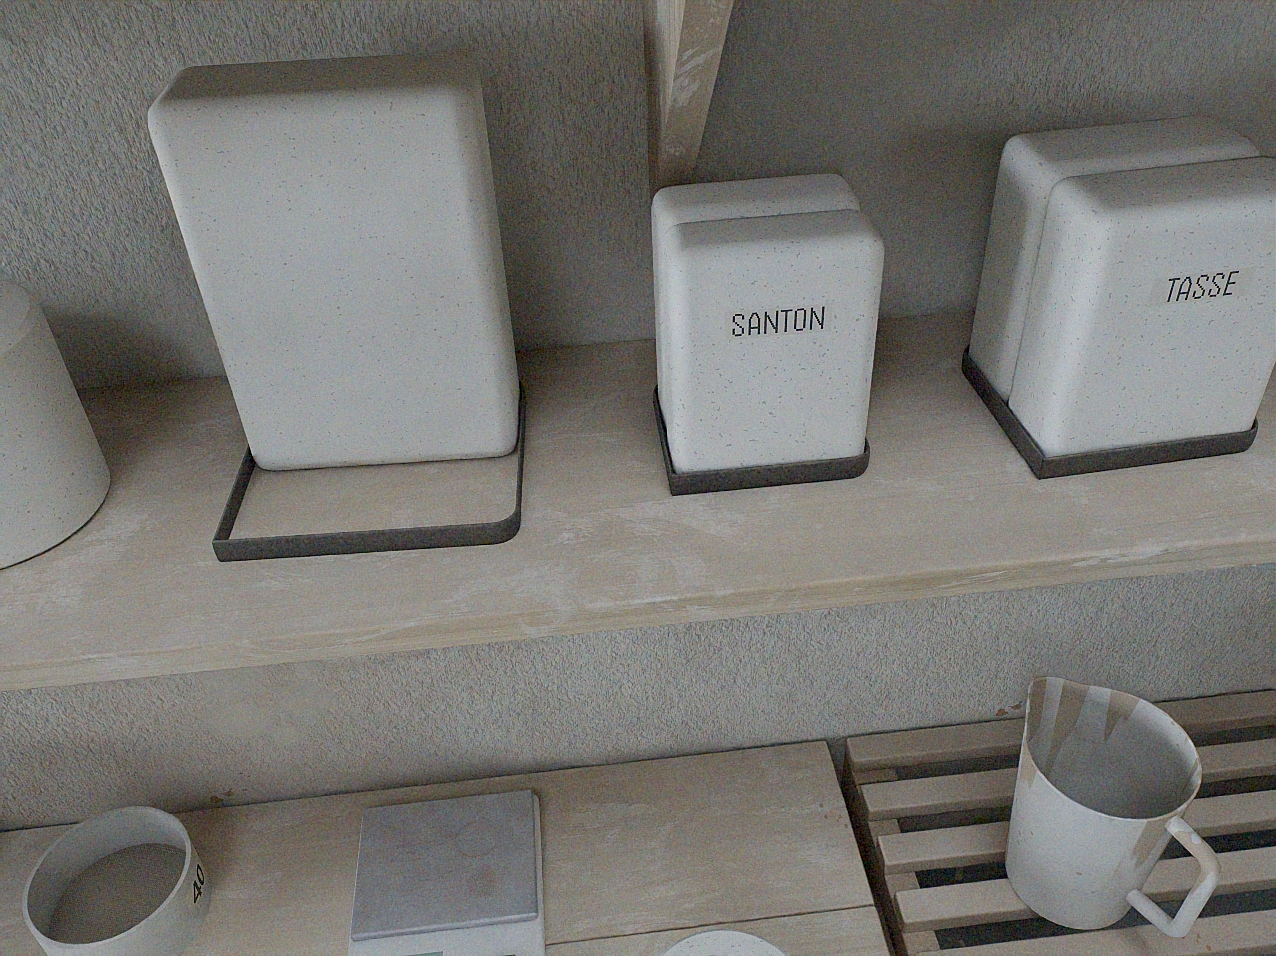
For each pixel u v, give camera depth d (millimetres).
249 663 617
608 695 1081
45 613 629
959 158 779
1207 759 1111
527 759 1127
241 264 626
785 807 1085
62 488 663
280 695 1033
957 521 660
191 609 627
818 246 601
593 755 1134
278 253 623
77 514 678
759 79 730
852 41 721
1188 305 627
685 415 656
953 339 818
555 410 767
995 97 754
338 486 710
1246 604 1098
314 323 651
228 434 760
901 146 769
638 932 992
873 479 694
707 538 657
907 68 736
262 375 671
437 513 685
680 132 637
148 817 1041
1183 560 645
